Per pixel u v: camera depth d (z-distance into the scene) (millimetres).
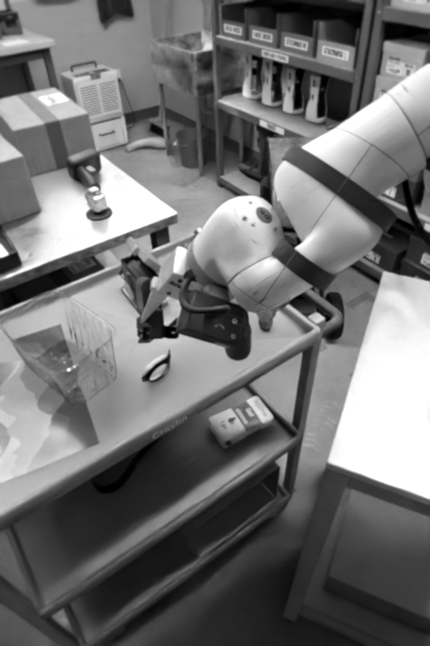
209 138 3718
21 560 852
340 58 1886
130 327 850
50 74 2838
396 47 1669
